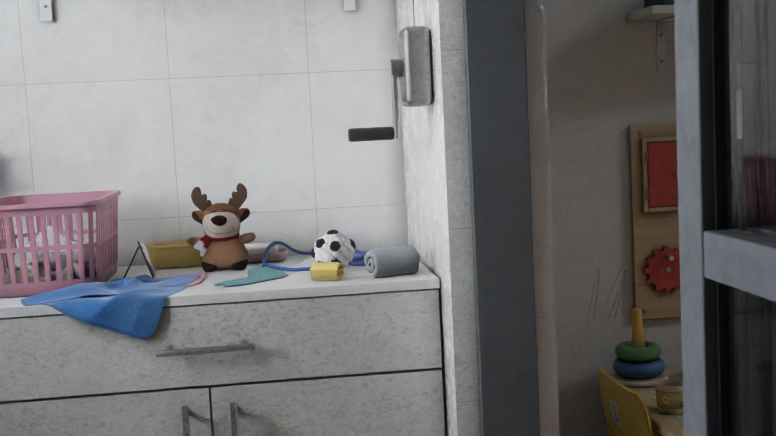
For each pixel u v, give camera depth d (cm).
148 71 222.1
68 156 221.7
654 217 236.6
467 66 170.5
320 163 228.1
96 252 190.0
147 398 181.8
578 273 237.2
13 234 211.0
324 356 184.8
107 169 222.9
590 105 234.1
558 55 232.2
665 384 209.5
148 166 223.8
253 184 226.8
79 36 219.8
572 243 236.4
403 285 185.1
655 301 238.4
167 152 224.0
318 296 184.9
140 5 220.7
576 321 238.2
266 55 224.7
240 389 183.6
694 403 86.6
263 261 213.4
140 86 222.2
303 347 184.2
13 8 217.7
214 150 225.2
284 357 184.0
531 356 176.0
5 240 204.3
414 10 199.4
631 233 237.9
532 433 177.2
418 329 186.4
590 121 234.4
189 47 222.6
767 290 72.6
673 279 237.4
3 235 203.5
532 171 175.5
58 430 180.5
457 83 172.7
